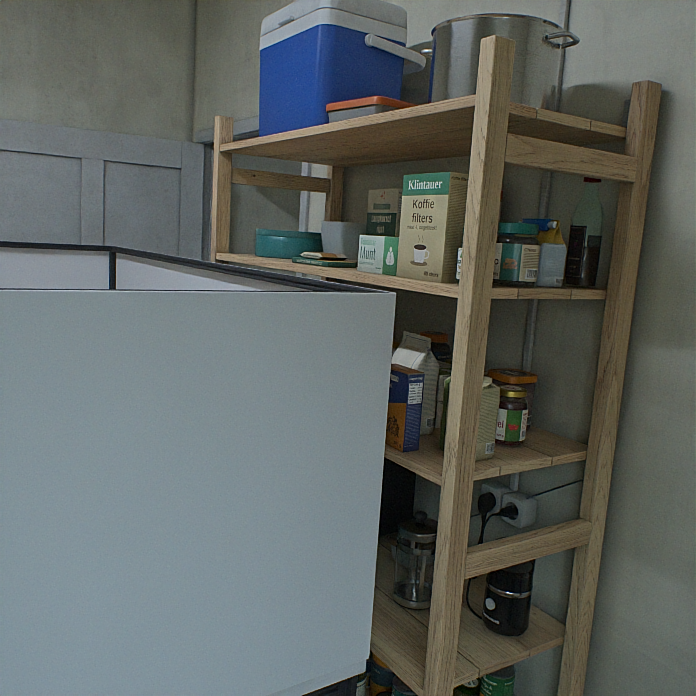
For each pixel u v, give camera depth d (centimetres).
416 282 119.6
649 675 131.7
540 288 122.1
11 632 89.9
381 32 165.7
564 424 146.9
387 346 117.2
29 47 285.2
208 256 327.0
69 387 88.8
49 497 89.7
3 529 87.2
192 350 97.5
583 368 142.3
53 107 293.7
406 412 125.9
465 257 108.3
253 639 111.7
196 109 321.9
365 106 148.2
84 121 301.3
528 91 120.5
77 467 91.1
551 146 111.5
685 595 125.0
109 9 299.2
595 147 138.1
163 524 99.4
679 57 122.7
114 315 90.5
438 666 117.7
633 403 132.7
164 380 95.9
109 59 302.5
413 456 125.2
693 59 120.5
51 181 285.7
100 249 251.1
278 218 359.6
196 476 101.1
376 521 122.4
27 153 279.5
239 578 108.3
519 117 113.0
